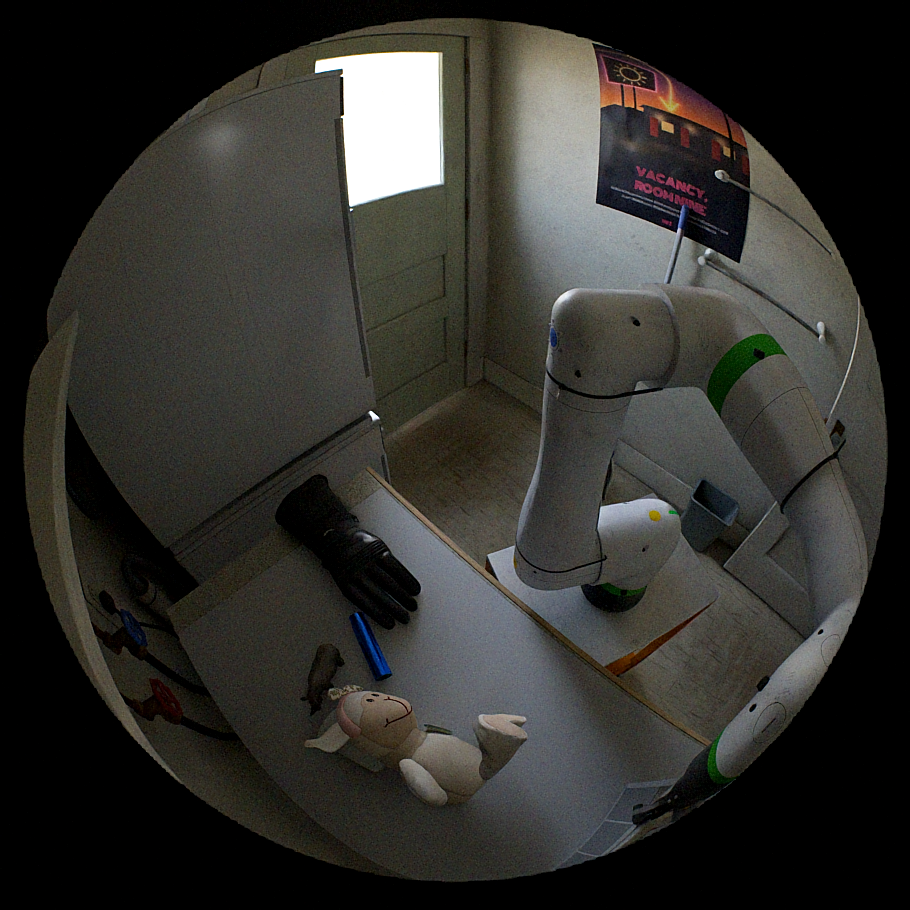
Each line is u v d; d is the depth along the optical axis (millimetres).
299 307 750
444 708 590
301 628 676
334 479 1096
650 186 1185
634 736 530
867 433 782
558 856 358
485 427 2275
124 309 478
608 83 949
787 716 139
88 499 682
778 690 174
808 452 297
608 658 757
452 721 575
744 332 379
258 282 655
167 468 699
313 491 800
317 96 478
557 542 600
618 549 664
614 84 935
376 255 1554
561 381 450
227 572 743
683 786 228
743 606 1518
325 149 575
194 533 831
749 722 191
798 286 940
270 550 783
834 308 829
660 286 410
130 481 638
